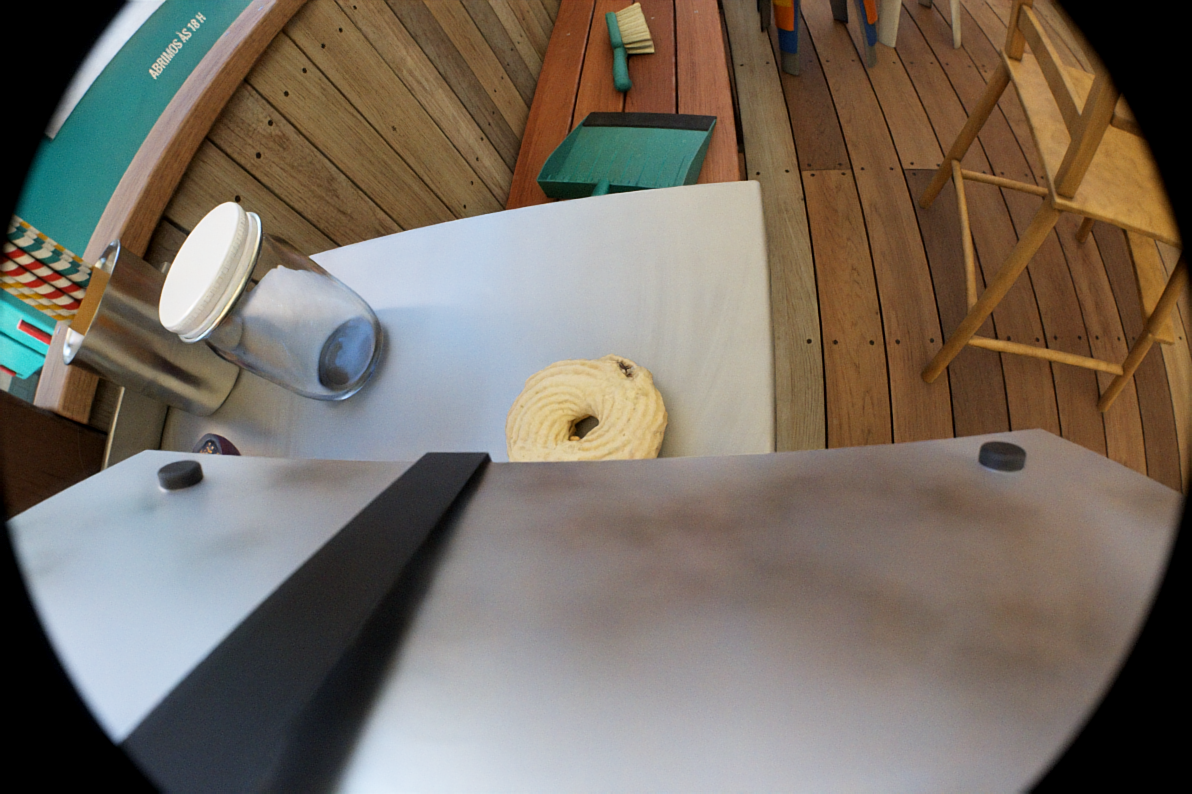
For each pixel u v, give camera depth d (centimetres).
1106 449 76.5
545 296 23.9
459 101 80.6
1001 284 65.8
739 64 145.9
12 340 133.3
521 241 25.5
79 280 19.4
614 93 92.4
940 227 107.3
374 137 62.0
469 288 25.6
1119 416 76.5
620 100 91.1
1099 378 81.3
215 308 16.7
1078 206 45.3
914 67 125.1
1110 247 87.1
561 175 87.8
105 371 21.9
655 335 21.4
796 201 122.5
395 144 66.2
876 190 116.2
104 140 140.5
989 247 101.2
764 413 18.9
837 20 141.5
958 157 86.5
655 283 22.3
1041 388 87.2
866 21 114.2
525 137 95.4
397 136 66.4
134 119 154.3
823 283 113.2
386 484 5.0
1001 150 106.9
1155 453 69.1
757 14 153.4
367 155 61.1
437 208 76.7
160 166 31.8
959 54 121.3
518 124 101.4
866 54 125.7
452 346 24.6
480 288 25.3
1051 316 90.4
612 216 24.3
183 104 36.2
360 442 24.6
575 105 96.0
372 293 28.0
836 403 103.6
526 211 26.2
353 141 58.3
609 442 18.7
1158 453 68.7
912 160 115.5
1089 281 88.0
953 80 119.0
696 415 19.8
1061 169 44.3
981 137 110.3
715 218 22.4
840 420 102.2
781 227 121.4
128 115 150.3
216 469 5.2
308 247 52.9
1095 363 69.7
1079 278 89.4
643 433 18.5
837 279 112.4
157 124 39.5
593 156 87.1
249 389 29.4
